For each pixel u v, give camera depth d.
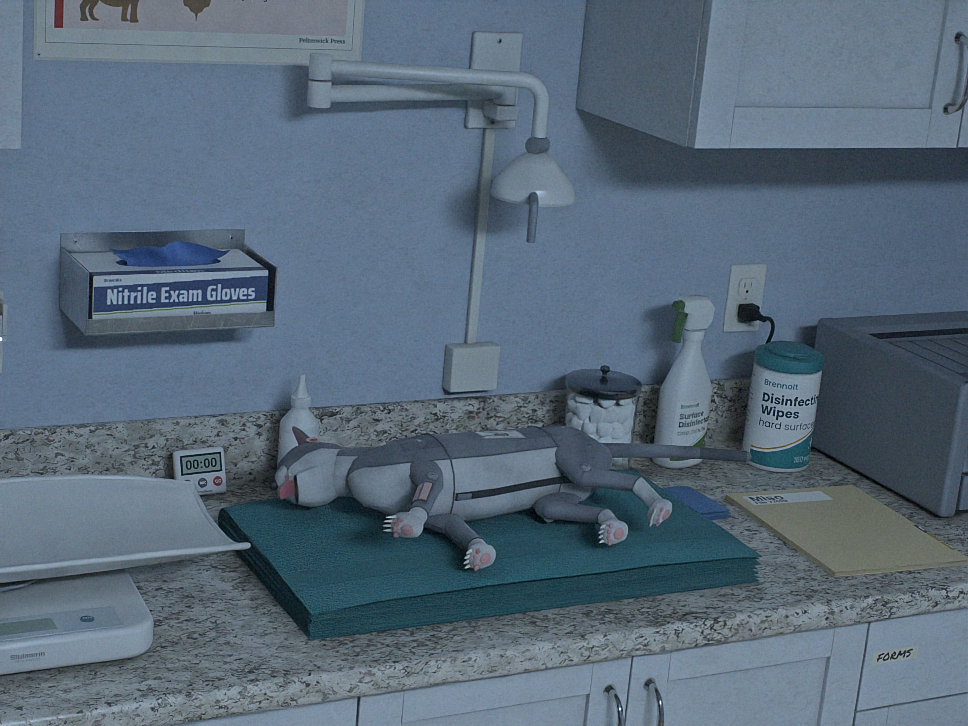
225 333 2.629
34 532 2.261
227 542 2.258
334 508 2.476
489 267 2.792
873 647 2.547
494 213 2.768
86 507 2.315
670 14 2.532
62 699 2.005
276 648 2.169
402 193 2.689
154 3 2.440
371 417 2.753
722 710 2.466
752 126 2.533
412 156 2.679
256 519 2.429
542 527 2.474
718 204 2.948
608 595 2.382
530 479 2.450
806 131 2.577
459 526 2.357
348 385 2.743
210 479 2.609
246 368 2.660
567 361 2.907
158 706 2.028
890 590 2.502
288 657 2.149
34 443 2.527
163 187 2.523
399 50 2.620
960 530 2.748
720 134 2.513
